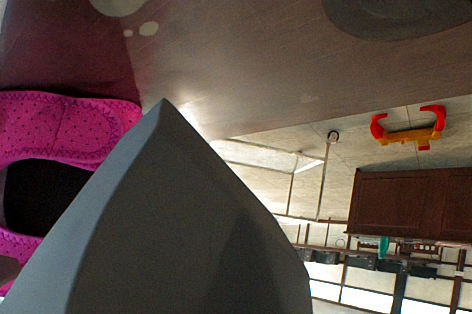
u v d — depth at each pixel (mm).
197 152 54
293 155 2094
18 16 167
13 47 200
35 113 259
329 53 165
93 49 191
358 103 215
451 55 153
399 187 2558
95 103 252
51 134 257
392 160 2500
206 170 51
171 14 152
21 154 260
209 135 325
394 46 153
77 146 255
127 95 252
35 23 172
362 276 6619
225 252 50
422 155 2295
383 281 6322
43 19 168
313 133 2172
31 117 260
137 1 146
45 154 256
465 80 171
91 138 254
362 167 2805
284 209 6488
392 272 6062
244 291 53
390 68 171
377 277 6408
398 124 1845
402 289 6048
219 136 324
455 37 140
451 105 1548
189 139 55
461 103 1515
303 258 7428
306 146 2460
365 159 2571
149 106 269
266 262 64
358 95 204
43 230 299
